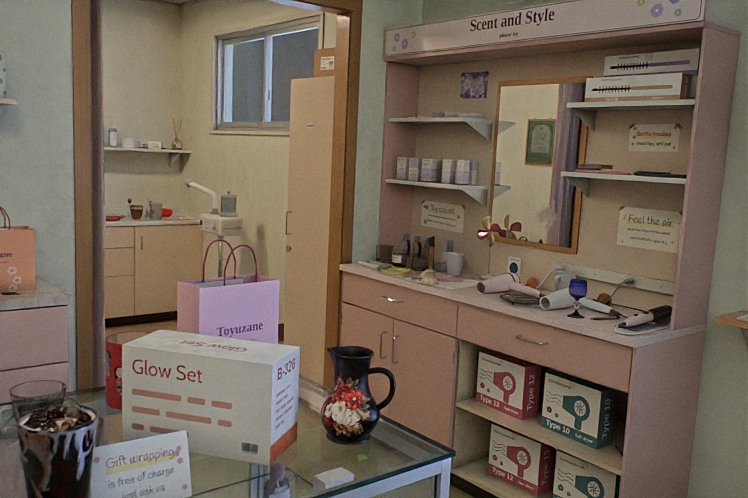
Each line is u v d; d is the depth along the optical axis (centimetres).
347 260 351.5
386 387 328.9
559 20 268.1
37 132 256.5
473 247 340.7
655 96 247.9
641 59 261.0
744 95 243.0
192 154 576.9
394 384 118.0
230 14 515.8
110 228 523.1
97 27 279.5
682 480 261.9
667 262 265.4
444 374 298.6
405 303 315.5
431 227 362.4
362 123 347.0
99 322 296.7
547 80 301.2
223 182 538.2
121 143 563.1
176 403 112.5
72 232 268.8
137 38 559.8
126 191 570.8
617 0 249.3
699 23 228.4
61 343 230.9
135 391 114.3
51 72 256.7
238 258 526.3
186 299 135.6
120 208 568.2
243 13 501.3
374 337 333.8
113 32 547.9
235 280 144.8
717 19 248.7
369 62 344.6
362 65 342.2
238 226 477.0
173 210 596.0
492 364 290.1
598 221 287.1
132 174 572.0
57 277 267.7
